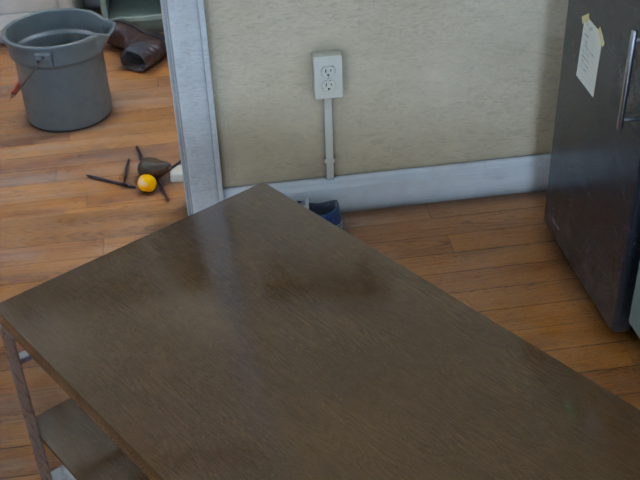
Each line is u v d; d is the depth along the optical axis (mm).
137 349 1633
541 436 1446
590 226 2314
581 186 2341
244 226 1922
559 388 1527
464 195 2796
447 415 1487
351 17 2467
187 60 2442
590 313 2370
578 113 2308
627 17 1993
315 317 1687
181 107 2510
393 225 2704
